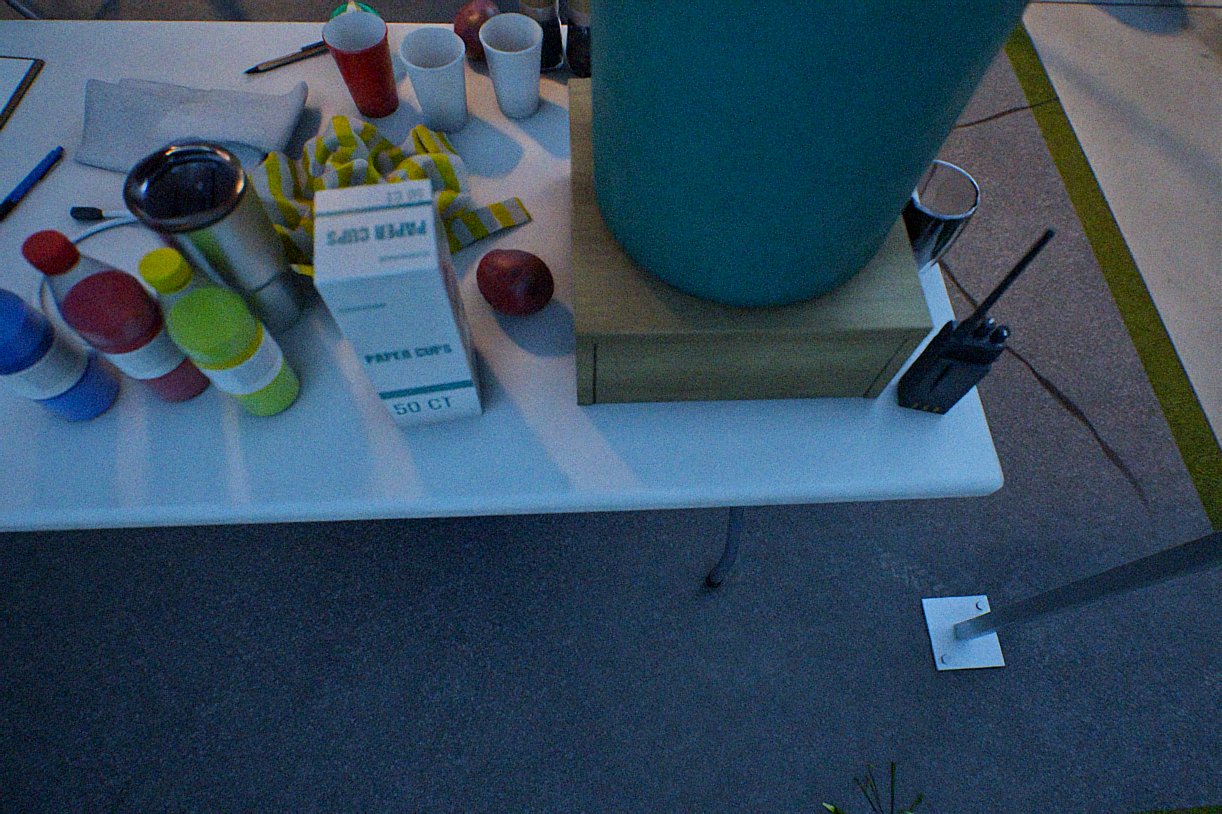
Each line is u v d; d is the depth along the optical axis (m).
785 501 0.758
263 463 0.719
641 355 0.682
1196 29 2.367
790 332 0.656
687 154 0.499
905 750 1.315
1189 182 2.035
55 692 1.267
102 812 1.191
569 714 1.308
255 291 0.711
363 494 0.711
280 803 1.214
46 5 2.074
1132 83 2.218
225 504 0.698
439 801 1.231
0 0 2.073
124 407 0.736
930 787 1.290
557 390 0.777
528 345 0.800
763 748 1.302
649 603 1.408
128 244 0.828
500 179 0.907
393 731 1.276
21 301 0.624
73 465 0.705
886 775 1.294
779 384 0.755
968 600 1.444
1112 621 1.448
